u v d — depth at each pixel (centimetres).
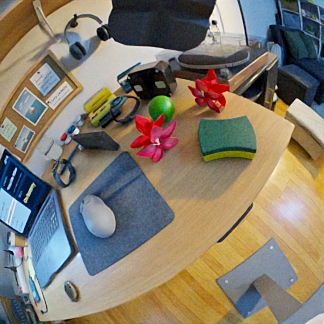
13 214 25.1
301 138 63.5
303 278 31.0
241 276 55.0
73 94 39.3
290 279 36.7
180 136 24.7
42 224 29.0
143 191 22.1
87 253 20.5
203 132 19.8
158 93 31.0
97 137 25.7
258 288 39.1
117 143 29.0
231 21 48.9
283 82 76.3
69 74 33.3
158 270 15.7
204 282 62.8
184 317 52.0
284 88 79.8
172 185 21.0
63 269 20.9
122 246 19.0
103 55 37.3
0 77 13.0
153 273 15.7
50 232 25.9
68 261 21.4
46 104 34.3
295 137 69.5
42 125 37.5
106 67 41.6
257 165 17.0
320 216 44.3
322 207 45.6
